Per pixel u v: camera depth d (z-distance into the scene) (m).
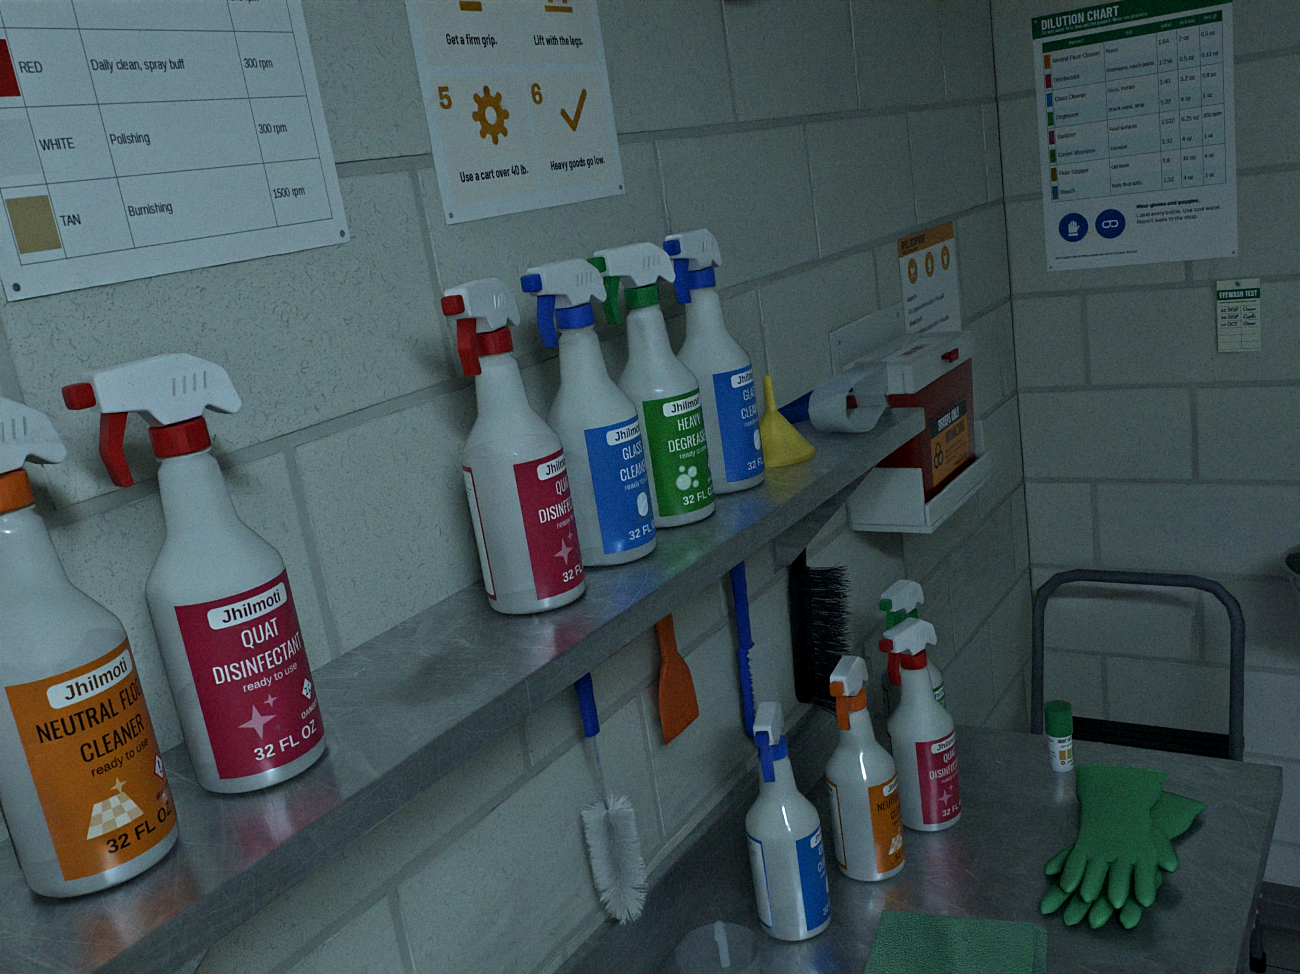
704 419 1.280
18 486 0.655
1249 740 2.543
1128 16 2.262
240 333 0.913
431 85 1.076
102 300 0.818
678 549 1.139
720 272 1.517
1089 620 2.655
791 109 1.674
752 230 1.585
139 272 0.839
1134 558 2.560
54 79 0.785
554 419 1.096
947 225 2.201
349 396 1.005
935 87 2.143
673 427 1.182
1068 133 2.379
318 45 0.971
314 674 0.964
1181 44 2.228
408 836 1.072
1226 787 1.573
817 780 1.738
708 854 1.480
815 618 1.661
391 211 1.041
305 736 0.790
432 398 1.091
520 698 0.887
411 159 1.064
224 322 0.901
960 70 2.252
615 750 1.341
